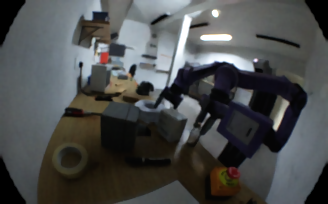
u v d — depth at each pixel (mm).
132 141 271
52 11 82
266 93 498
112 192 153
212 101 305
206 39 3526
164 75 4508
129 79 1339
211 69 472
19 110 60
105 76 635
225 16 1540
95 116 405
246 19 1256
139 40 3419
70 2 139
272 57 1844
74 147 201
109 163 227
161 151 327
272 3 350
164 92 486
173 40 4007
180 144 381
